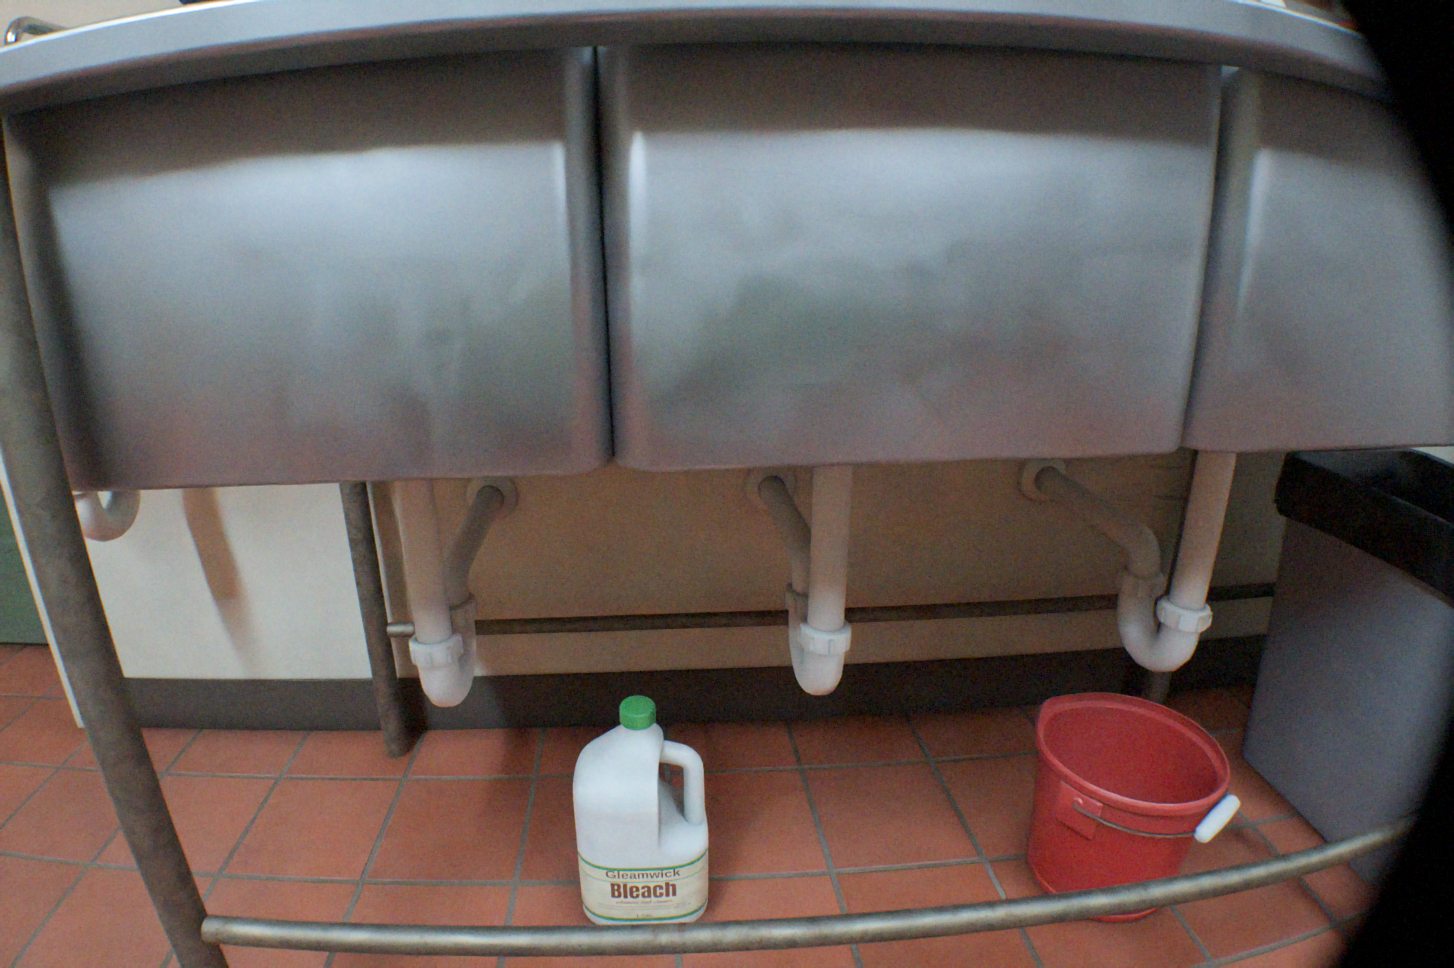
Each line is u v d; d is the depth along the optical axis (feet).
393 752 3.769
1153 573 2.744
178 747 3.839
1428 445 1.616
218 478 1.622
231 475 1.620
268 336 1.526
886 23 1.212
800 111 1.401
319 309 1.511
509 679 3.904
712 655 3.884
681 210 1.457
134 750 1.716
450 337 1.531
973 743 3.712
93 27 1.158
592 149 1.468
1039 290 1.505
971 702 3.970
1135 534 2.789
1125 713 2.936
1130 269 1.490
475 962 2.616
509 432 1.594
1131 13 1.164
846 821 3.251
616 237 1.499
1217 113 1.403
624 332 1.550
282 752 3.817
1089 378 1.563
